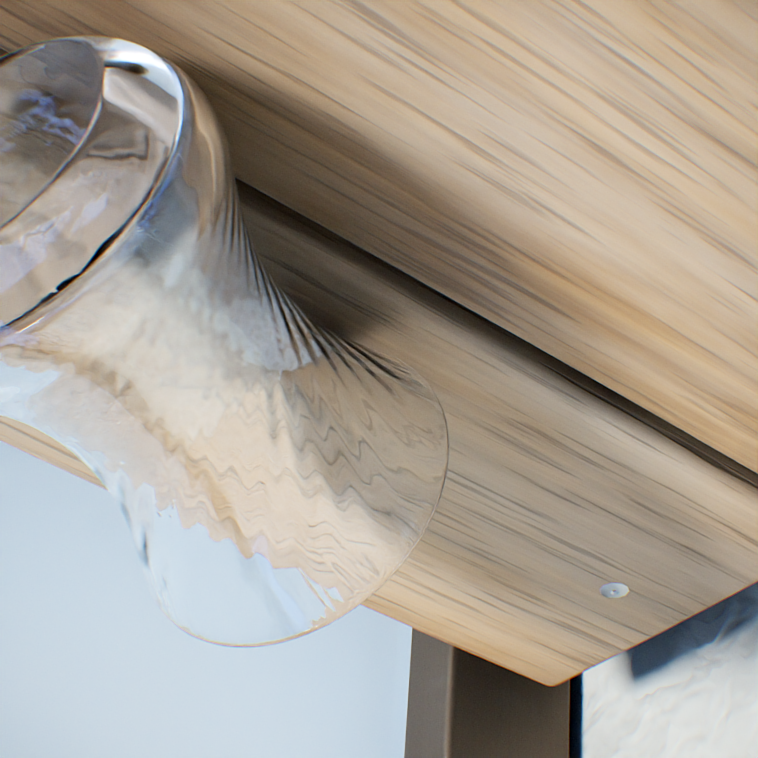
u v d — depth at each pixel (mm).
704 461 318
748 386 296
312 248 277
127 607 375
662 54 238
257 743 380
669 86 243
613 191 260
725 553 339
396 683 415
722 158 253
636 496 325
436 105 249
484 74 243
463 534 339
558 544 340
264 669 392
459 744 395
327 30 239
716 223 264
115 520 385
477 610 362
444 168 259
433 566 349
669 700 404
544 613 362
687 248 269
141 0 236
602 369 295
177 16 238
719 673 393
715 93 243
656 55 238
